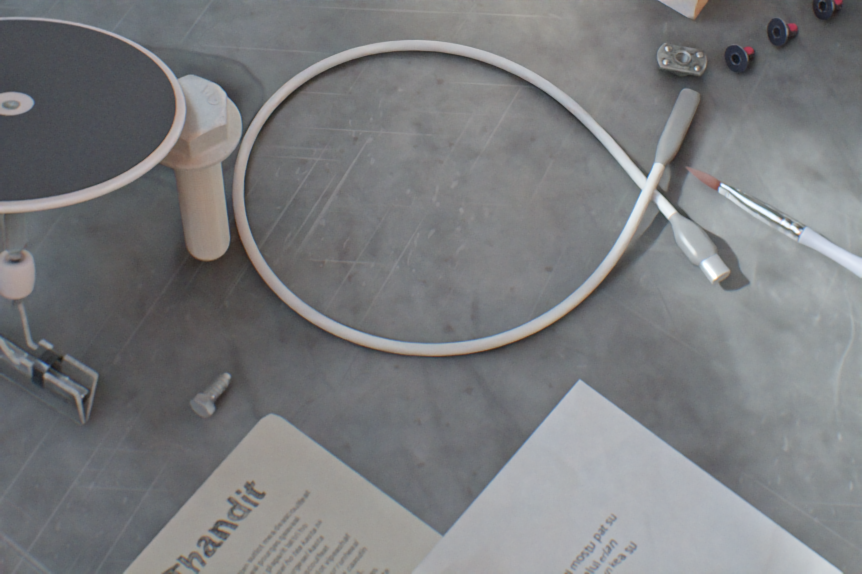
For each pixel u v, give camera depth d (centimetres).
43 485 58.8
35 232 64.9
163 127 56.1
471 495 59.2
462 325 63.2
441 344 62.2
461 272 64.6
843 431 61.3
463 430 60.7
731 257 65.5
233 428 60.4
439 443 60.4
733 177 67.8
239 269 64.3
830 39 72.2
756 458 60.5
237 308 63.3
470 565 57.5
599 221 66.3
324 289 63.9
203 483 59.1
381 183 66.9
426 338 62.9
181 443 59.9
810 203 67.2
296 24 71.5
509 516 58.7
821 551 58.5
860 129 69.5
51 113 56.1
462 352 62.2
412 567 57.5
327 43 71.0
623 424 61.0
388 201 66.4
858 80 71.0
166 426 60.3
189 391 61.2
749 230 66.3
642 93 70.1
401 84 69.9
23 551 57.4
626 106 69.7
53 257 64.3
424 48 70.6
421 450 60.2
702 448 60.7
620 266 65.1
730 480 60.0
